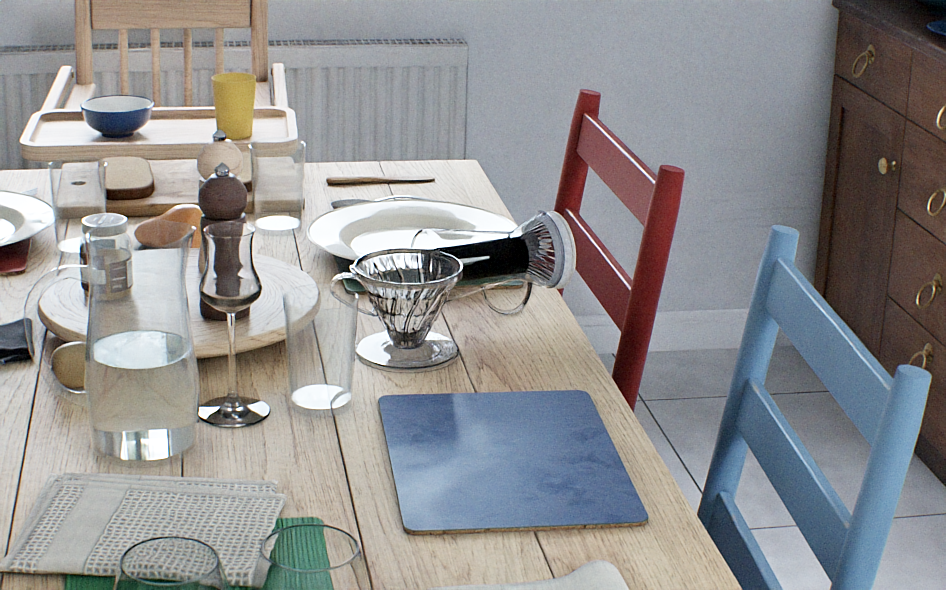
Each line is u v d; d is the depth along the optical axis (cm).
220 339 173.1
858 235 359.4
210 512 142.0
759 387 174.1
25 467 151.2
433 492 148.5
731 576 136.2
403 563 137.2
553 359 180.0
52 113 275.3
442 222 219.1
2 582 131.7
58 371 166.7
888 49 337.7
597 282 214.7
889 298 341.8
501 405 166.9
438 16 353.2
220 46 309.4
